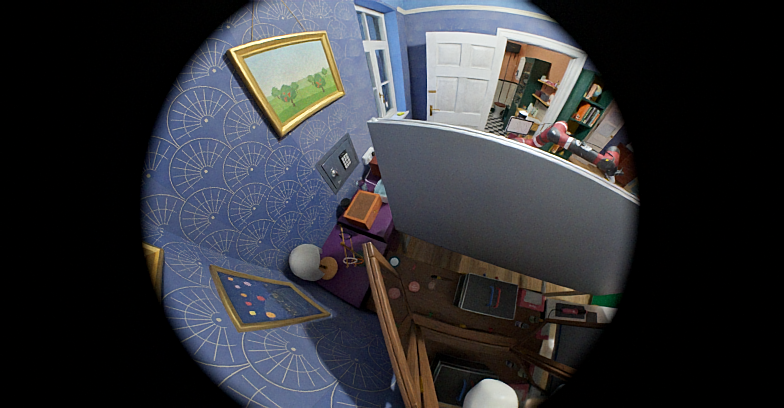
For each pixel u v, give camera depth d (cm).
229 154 35.0
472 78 126.6
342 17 46.5
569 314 45.2
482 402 5.6
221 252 37.4
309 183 79.5
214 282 21.8
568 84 73.2
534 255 49.6
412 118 229.1
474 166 34.2
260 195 52.3
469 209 49.5
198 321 10.2
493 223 48.5
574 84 68.9
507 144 24.9
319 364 20.4
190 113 18.1
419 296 83.1
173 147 16.6
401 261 98.4
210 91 20.7
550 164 21.3
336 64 62.9
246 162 42.4
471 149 30.8
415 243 179.0
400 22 95.0
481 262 150.1
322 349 26.5
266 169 52.1
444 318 72.3
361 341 39.9
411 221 81.9
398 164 48.1
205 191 29.6
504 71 259.3
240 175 41.4
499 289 58.7
